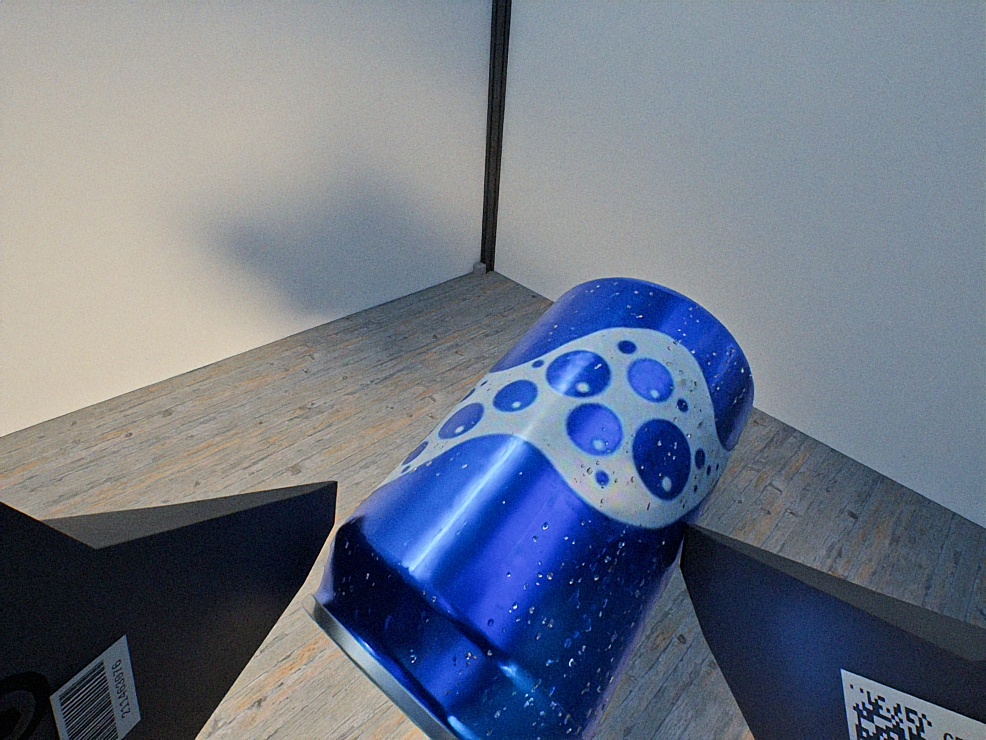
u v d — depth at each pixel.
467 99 0.716
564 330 0.118
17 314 0.483
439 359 0.679
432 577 0.079
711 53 0.513
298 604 0.397
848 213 0.478
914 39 0.400
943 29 0.387
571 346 0.112
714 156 0.550
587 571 0.084
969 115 0.394
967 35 0.379
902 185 0.441
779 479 0.533
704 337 0.115
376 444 0.544
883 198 0.454
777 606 0.072
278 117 0.557
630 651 0.092
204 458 0.515
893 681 0.054
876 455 0.544
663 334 0.113
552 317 0.128
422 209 0.757
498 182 0.812
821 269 0.514
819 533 0.479
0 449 0.510
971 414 0.467
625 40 0.573
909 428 0.510
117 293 0.533
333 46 0.560
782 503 0.507
